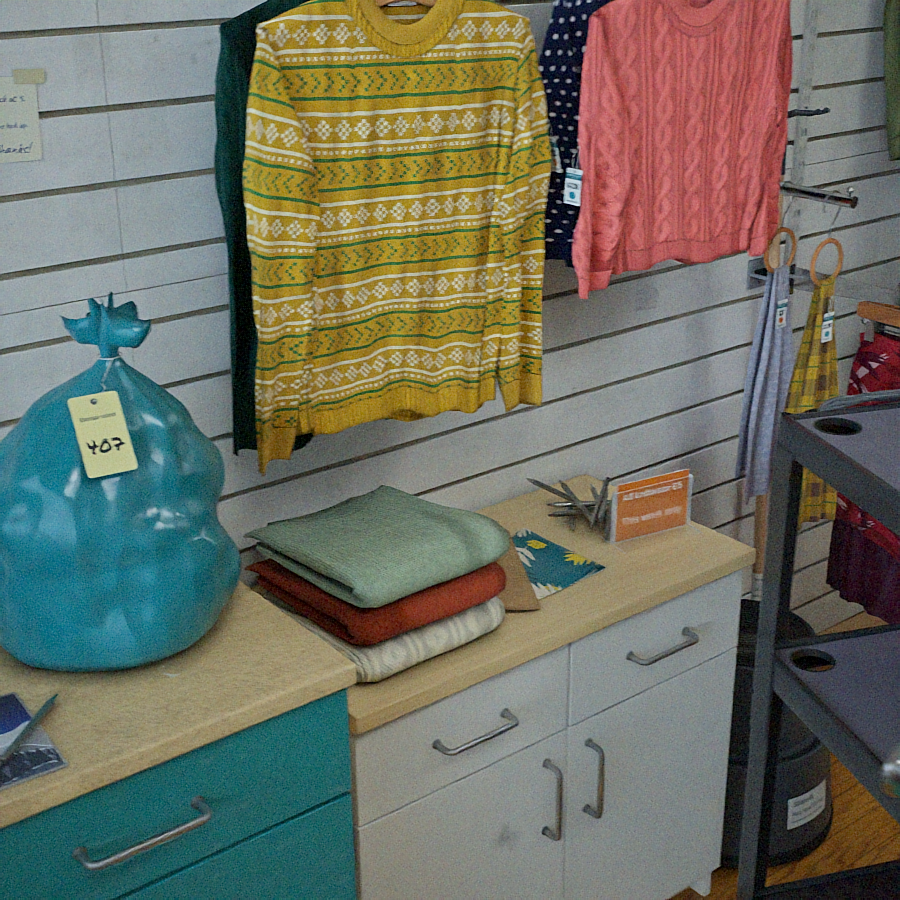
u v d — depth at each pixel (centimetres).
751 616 271.7
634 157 211.3
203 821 149.5
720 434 282.1
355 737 185.1
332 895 170.9
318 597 191.0
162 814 150.3
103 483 151.7
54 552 150.6
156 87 183.2
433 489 237.9
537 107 197.7
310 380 186.1
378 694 187.0
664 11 205.6
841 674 203.9
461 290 198.7
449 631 194.6
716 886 259.8
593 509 240.2
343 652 188.2
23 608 154.6
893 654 209.2
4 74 170.3
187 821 149.0
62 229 180.9
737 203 230.2
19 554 151.8
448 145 189.8
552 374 246.2
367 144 181.0
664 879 243.2
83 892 146.8
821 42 265.5
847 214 287.0
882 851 269.0
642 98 207.8
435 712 193.4
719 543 229.7
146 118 183.6
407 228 189.7
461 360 202.4
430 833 200.4
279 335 181.7
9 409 183.6
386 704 184.7
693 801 241.7
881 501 173.4
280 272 178.6
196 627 159.0
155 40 181.2
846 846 270.5
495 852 211.1
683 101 213.5
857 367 279.7
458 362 202.1
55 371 186.2
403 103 182.9
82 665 155.9
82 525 150.4
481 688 198.0
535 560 223.5
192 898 156.7
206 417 203.3
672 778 235.4
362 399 194.5
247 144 172.9
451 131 189.2
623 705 220.6
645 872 238.8
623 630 214.8
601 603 210.5
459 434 236.3
